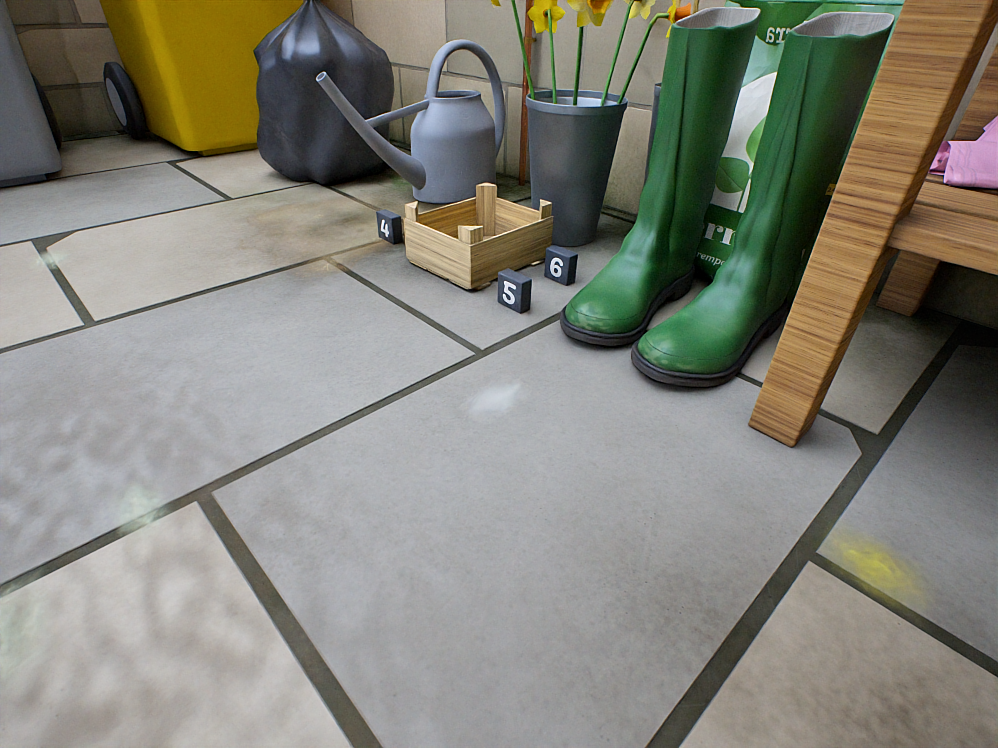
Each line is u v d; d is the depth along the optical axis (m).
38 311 0.774
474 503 0.502
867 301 0.501
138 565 0.442
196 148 1.437
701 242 0.857
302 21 1.123
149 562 0.444
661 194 0.723
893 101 0.402
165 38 1.276
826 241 0.470
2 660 0.378
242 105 1.456
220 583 0.430
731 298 0.671
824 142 0.595
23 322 0.749
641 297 0.738
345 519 0.484
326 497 0.504
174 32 1.281
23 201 1.152
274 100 1.159
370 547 0.460
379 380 0.655
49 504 0.491
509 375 0.669
